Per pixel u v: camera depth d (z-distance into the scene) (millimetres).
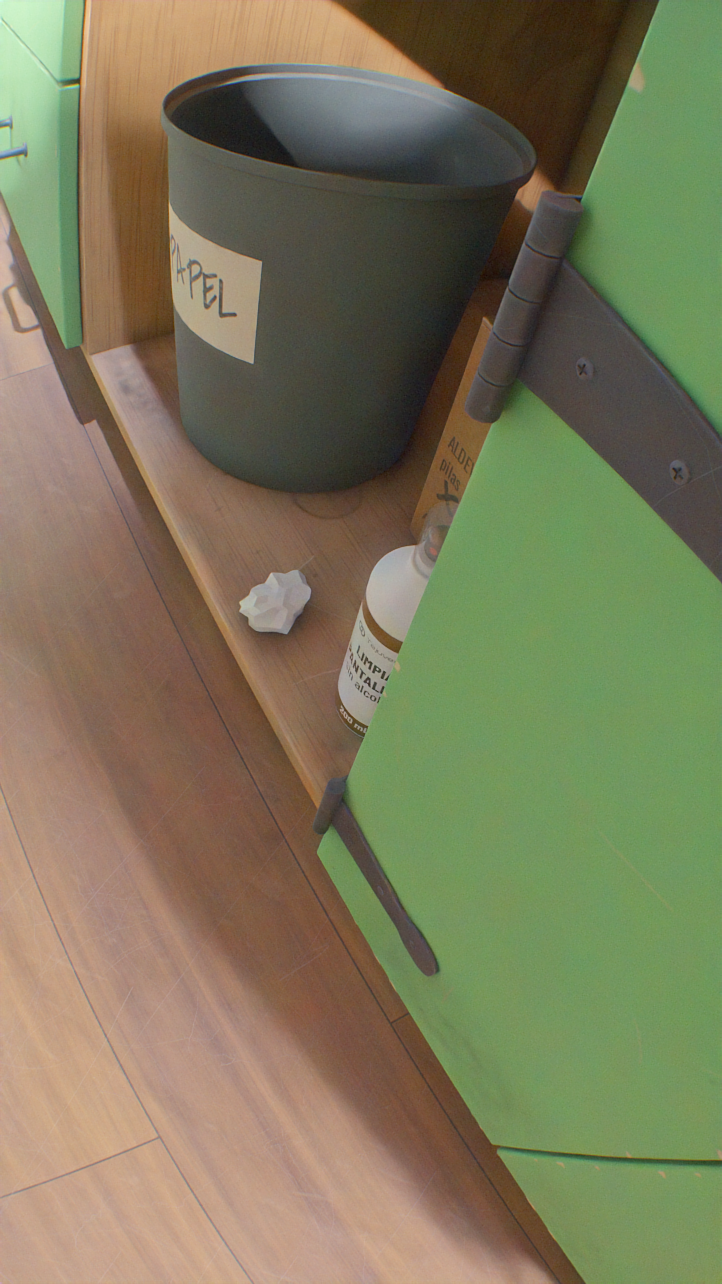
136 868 557
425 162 545
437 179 549
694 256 116
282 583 540
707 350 123
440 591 238
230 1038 507
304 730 519
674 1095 213
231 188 386
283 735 517
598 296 138
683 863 179
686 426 132
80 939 520
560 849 228
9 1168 419
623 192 122
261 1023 517
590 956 233
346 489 634
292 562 586
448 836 295
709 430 128
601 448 154
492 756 245
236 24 442
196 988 521
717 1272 216
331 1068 509
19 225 731
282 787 613
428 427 693
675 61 96
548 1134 316
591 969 235
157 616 669
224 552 580
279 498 616
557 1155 321
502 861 264
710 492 134
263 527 598
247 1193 449
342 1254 435
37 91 489
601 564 171
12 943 506
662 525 151
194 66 462
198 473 615
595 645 183
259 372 507
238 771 613
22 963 500
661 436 139
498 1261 446
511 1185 481
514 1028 306
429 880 328
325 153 556
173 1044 496
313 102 512
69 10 371
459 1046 377
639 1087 231
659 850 186
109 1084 471
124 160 510
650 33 96
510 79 600
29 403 771
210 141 492
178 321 528
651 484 146
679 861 181
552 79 616
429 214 398
